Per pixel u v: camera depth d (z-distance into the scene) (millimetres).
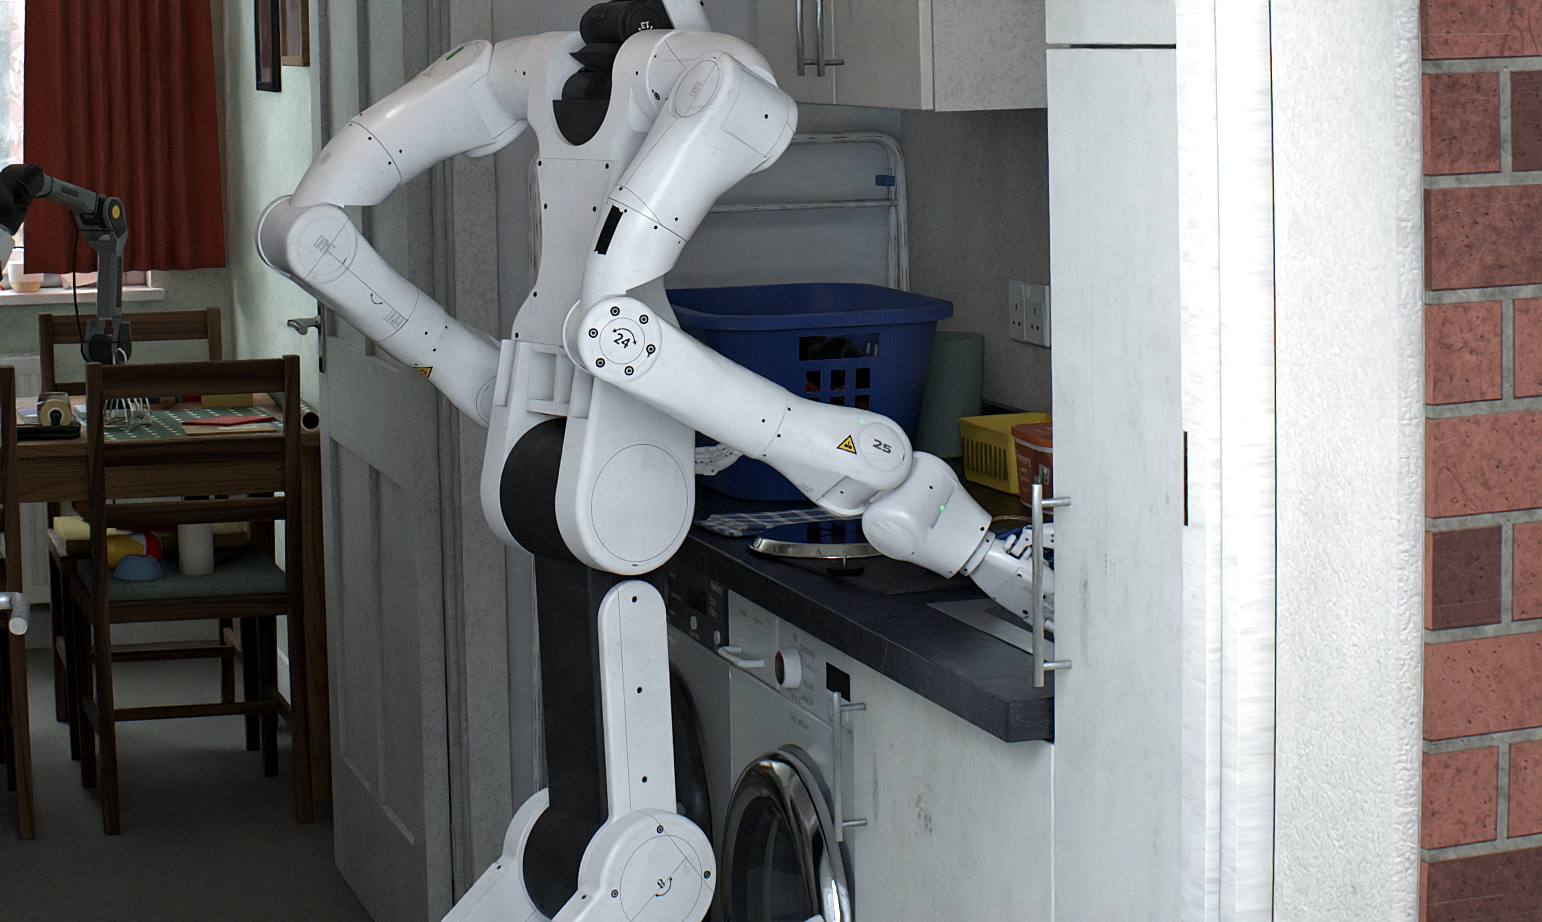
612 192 3395
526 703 5052
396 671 5397
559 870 3552
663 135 3392
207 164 8317
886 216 5202
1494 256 2149
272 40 7464
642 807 3558
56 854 6122
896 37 4252
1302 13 2277
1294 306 2295
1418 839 2148
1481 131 2147
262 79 7691
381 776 5517
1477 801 2144
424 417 5124
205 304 8387
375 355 5504
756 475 4357
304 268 3662
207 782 6740
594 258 3377
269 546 7274
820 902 3718
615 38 3601
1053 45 4207
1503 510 2150
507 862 3625
